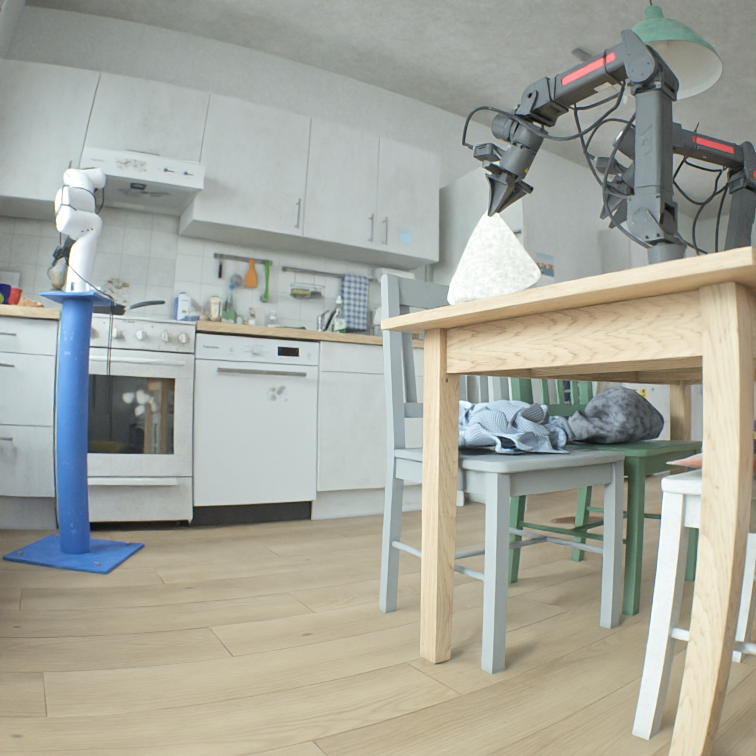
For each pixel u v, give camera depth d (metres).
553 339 0.962
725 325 0.691
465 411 1.450
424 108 3.961
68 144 2.276
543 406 1.479
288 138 2.969
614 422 1.647
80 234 1.797
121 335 2.190
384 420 2.908
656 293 0.787
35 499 1.983
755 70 3.086
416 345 3.021
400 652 1.199
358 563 1.962
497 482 1.128
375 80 3.647
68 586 1.396
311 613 1.431
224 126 2.754
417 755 0.772
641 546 1.412
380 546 2.226
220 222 2.731
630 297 0.824
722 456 0.682
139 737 0.727
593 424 1.608
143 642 1.117
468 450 1.449
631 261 4.784
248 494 2.474
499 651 1.097
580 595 1.583
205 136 2.692
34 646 0.968
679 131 1.170
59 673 0.880
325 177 3.093
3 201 2.161
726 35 2.782
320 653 1.173
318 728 0.845
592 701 0.932
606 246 5.009
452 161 4.079
